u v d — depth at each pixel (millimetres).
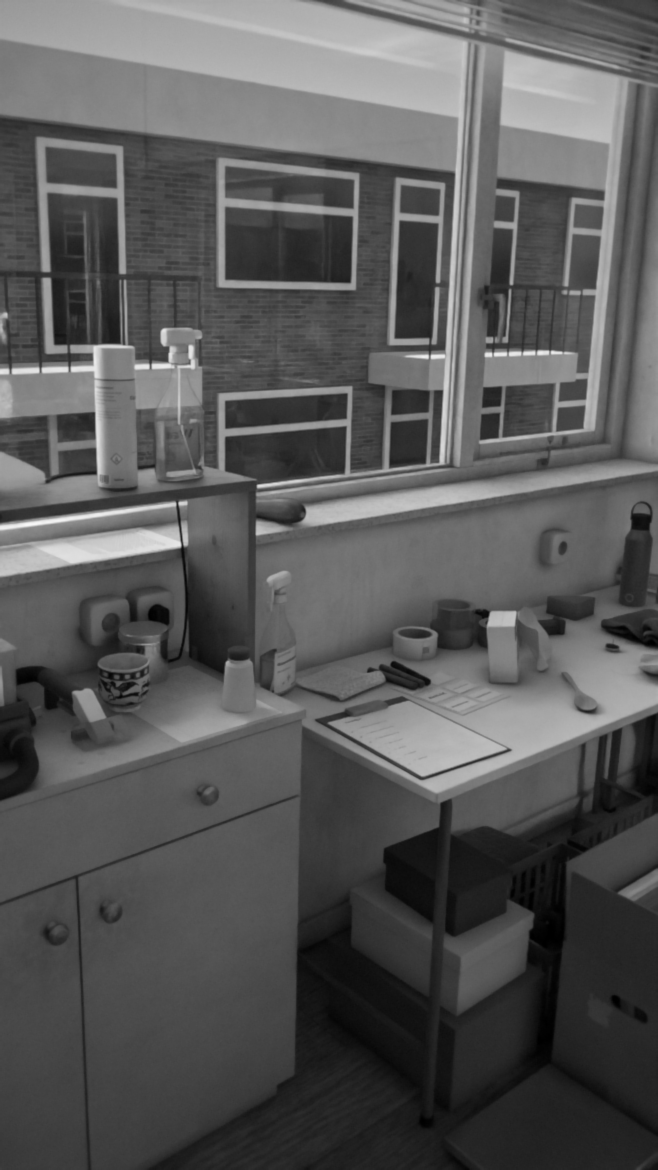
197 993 1890
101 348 1705
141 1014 1815
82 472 1892
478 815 3005
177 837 1779
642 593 2901
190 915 1837
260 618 2316
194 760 1765
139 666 1904
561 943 2674
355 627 2514
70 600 2001
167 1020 1858
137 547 2085
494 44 2442
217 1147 2026
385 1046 2250
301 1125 2084
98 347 1710
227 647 2028
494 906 2178
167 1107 1905
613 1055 2100
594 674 2398
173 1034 1875
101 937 1722
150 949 1796
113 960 1749
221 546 1989
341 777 2599
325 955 2610
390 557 2538
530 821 3157
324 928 2661
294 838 1962
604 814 3153
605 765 3392
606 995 2088
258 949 1967
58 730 1783
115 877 1713
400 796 2762
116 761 1676
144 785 1709
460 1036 2081
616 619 2698
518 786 3102
